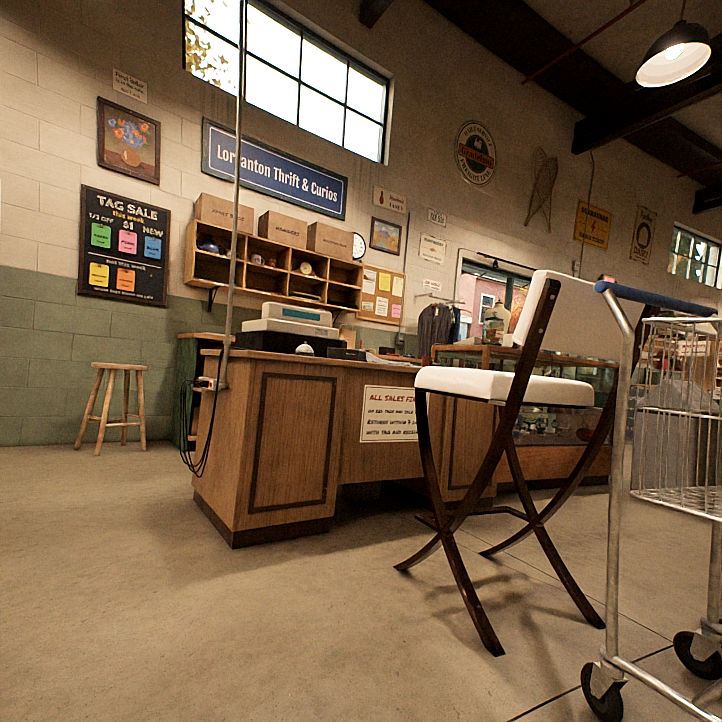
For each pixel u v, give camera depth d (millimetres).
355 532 1974
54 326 3414
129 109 3619
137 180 3662
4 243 3275
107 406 3173
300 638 1221
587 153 6960
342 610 1360
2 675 1099
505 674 1167
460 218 5611
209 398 2167
